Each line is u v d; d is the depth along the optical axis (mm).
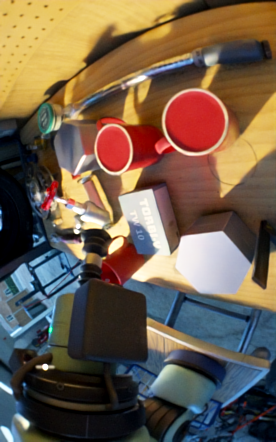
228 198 290
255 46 131
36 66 250
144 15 173
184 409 260
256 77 178
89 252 128
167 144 223
